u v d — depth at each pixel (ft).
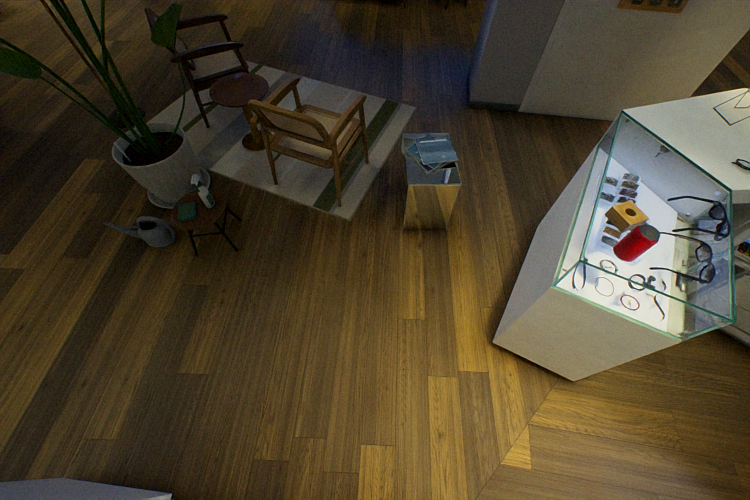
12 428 4.947
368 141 8.775
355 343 5.808
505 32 8.018
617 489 4.756
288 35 11.878
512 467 4.865
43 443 4.854
